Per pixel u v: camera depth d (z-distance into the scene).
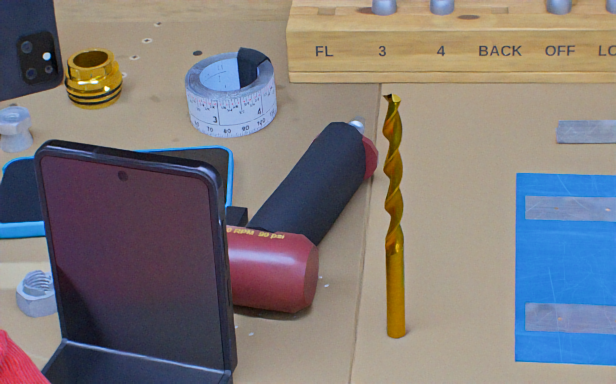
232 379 0.703
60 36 1.035
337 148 0.816
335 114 0.922
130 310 0.704
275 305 0.739
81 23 1.050
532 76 0.938
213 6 1.050
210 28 1.032
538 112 0.910
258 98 0.898
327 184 0.795
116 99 0.950
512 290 0.759
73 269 0.703
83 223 0.686
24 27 0.940
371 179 0.858
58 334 0.749
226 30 1.028
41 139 0.916
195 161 0.653
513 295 0.756
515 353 0.716
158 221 0.670
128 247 0.684
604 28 0.916
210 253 0.669
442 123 0.905
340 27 0.937
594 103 0.916
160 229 0.672
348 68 0.948
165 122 0.925
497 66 0.937
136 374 0.705
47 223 0.694
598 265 0.772
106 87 0.937
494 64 0.936
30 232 0.820
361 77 0.951
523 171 0.854
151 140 0.907
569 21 0.926
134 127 0.922
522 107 0.916
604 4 0.944
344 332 0.738
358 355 0.722
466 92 0.936
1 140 0.905
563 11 0.933
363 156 0.838
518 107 0.917
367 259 0.789
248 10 1.049
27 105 0.953
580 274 0.767
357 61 0.945
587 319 0.735
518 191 0.836
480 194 0.836
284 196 0.772
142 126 0.922
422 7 0.954
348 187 0.822
